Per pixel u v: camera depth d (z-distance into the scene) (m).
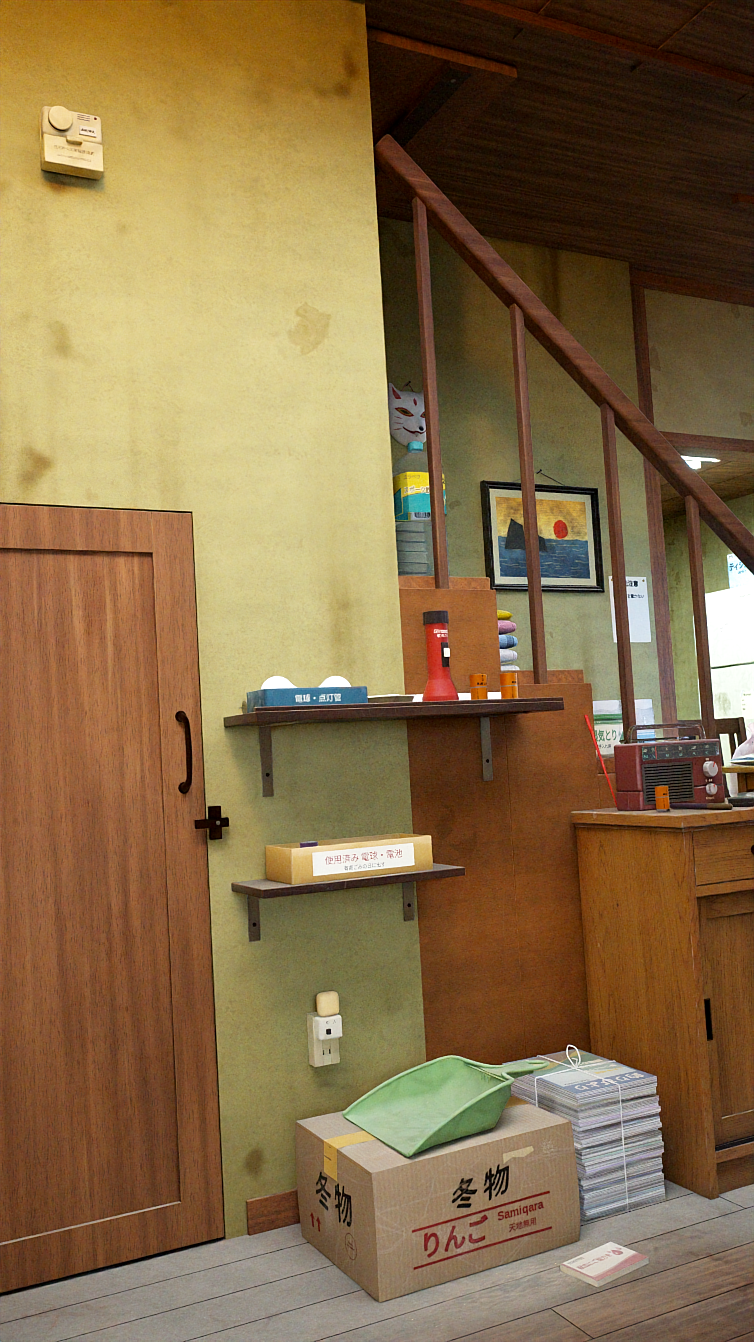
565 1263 1.815
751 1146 2.108
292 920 2.109
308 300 2.235
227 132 2.188
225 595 2.105
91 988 1.940
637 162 3.093
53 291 2.010
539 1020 2.330
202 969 2.021
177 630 2.055
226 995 2.040
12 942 1.889
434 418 2.359
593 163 3.085
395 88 2.634
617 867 2.272
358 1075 2.141
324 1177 1.895
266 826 2.102
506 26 2.478
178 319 2.110
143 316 2.080
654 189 3.250
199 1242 1.978
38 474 1.970
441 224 2.412
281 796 2.120
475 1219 1.823
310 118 2.273
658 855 2.162
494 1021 2.283
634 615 3.613
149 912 1.996
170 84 2.144
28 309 1.987
